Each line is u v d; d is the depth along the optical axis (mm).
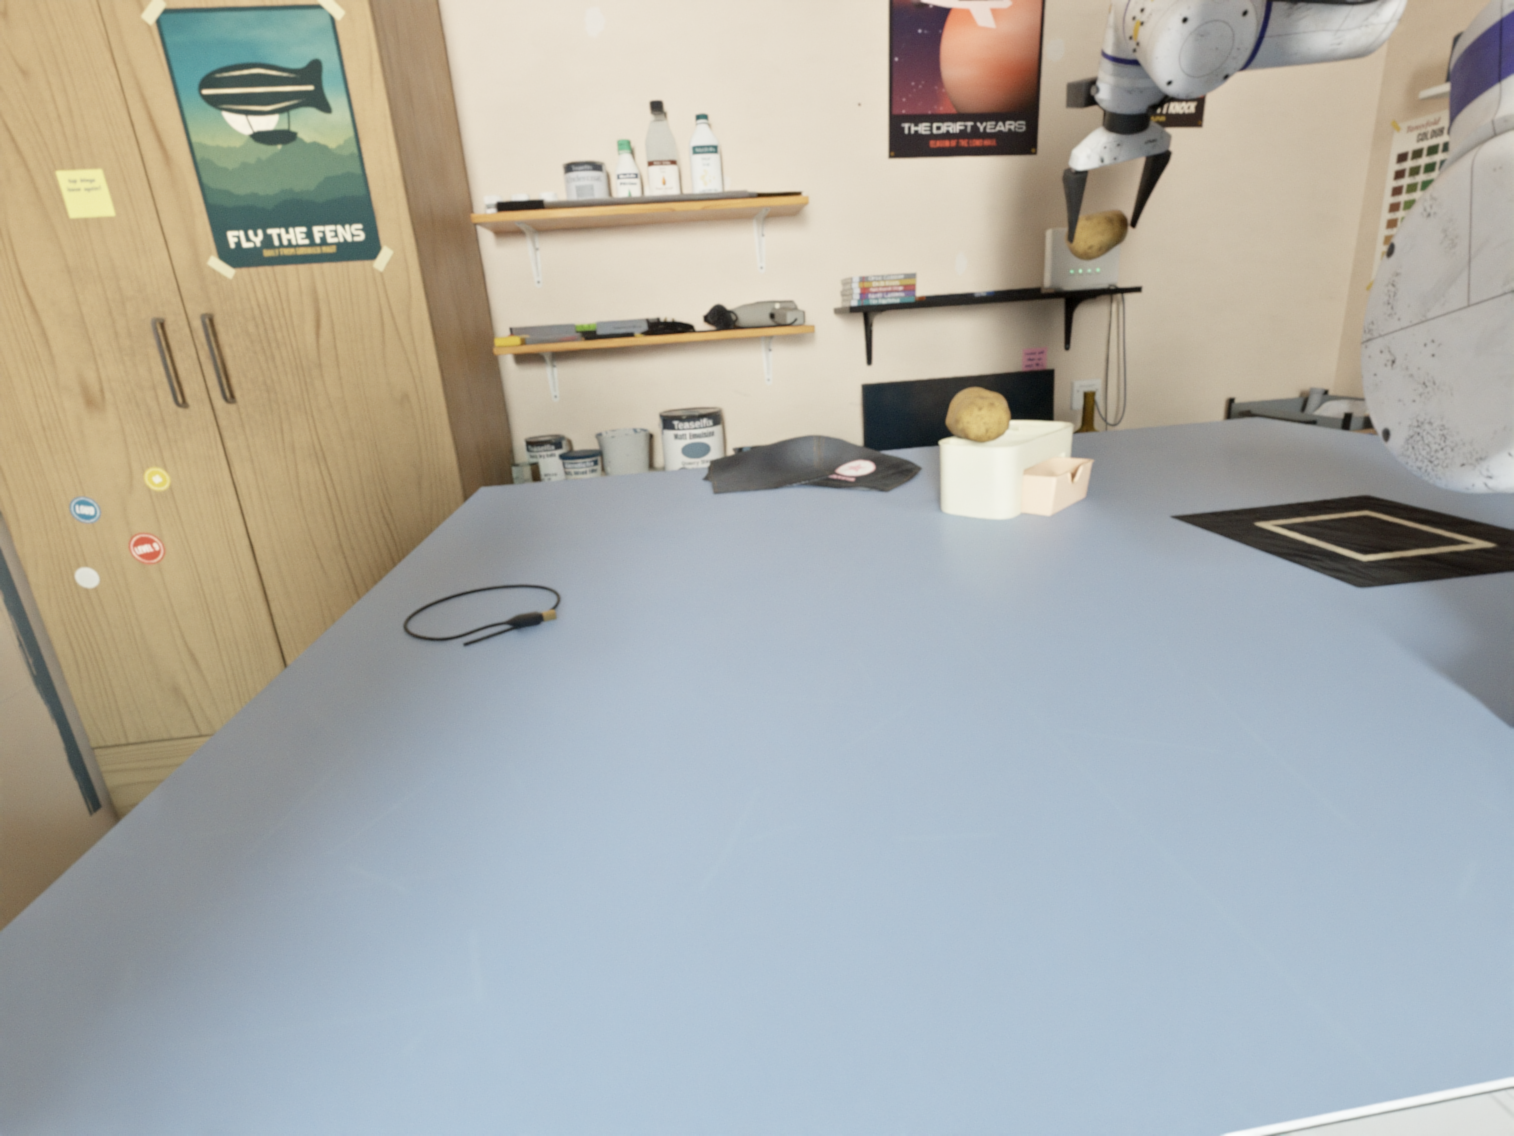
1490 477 336
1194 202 2187
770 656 628
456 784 478
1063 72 2044
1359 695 508
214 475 1549
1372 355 408
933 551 866
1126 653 590
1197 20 774
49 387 1466
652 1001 315
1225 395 2373
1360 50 817
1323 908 338
